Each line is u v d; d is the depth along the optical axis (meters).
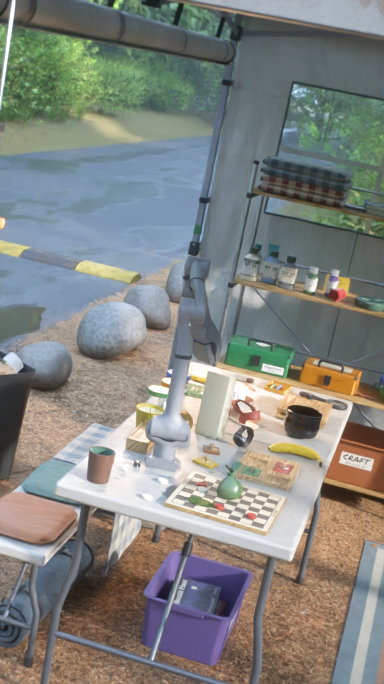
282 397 4.073
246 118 5.305
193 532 2.847
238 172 5.375
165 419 3.133
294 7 2.098
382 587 4.398
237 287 5.505
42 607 3.550
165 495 2.966
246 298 5.518
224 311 5.054
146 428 3.157
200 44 4.402
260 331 5.561
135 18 3.572
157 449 3.158
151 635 3.613
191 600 3.701
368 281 5.210
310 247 5.371
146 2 3.731
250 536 2.815
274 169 4.882
